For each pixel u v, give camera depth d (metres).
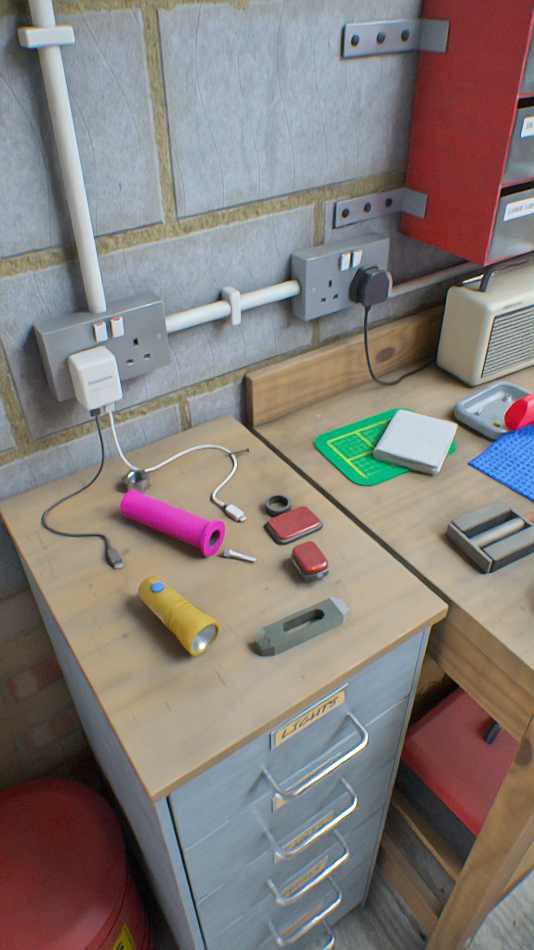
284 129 0.768
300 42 0.723
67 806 1.014
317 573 0.682
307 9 0.708
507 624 0.683
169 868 0.676
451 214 0.866
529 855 1.134
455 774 1.086
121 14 0.609
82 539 0.750
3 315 0.694
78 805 1.015
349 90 0.790
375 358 1.046
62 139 0.615
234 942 0.889
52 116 0.605
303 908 0.999
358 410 1.003
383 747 0.812
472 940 1.209
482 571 0.742
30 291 0.698
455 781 1.077
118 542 0.745
